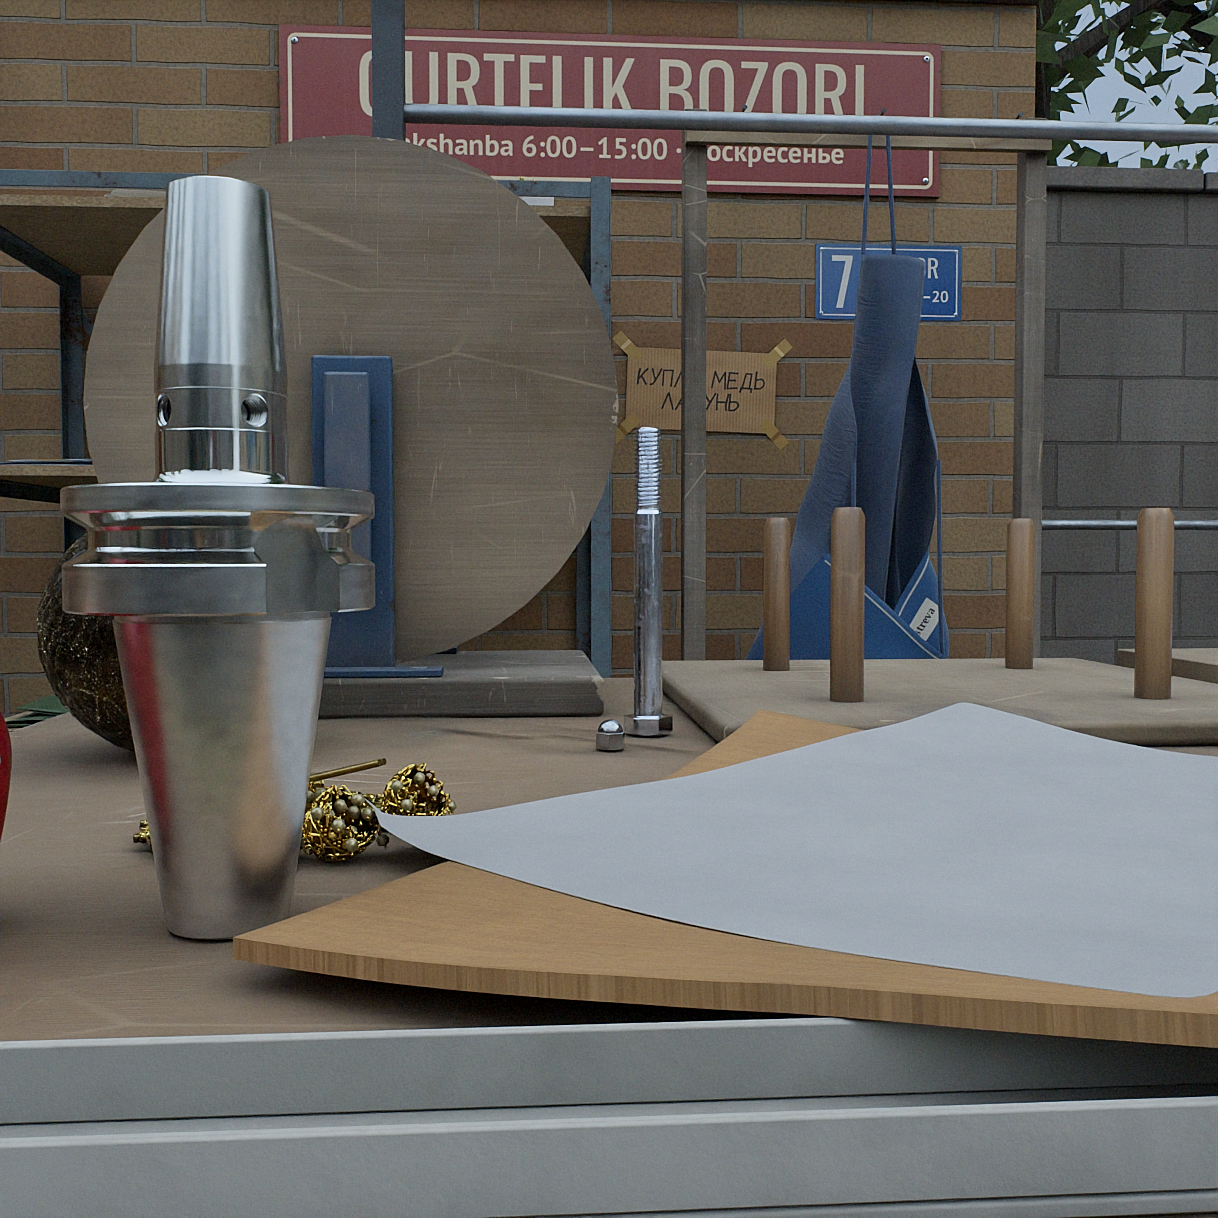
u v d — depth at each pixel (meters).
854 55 2.316
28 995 0.211
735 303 2.327
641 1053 0.161
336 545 0.241
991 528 2.382
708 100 2.299
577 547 2.291
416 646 0.603
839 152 2.321
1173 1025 0.146
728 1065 0.162
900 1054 0.164
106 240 1.958
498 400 0.601
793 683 0.620
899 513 2.097
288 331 0.592
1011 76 2.348
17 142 2.219
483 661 0.663
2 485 1.924
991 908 0.238
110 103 2.228
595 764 0.446
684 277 2.070
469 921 0.224
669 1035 0.162
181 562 0.218
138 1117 0.157
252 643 0.230
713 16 2.302
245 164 0.587
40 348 2.236
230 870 0.237
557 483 0.604
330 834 0.311
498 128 2.272
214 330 0.234
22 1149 0.129
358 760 0.455
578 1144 0.134
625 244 2.307
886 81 2.322
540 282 0.600
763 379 2.333
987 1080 0.165
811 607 2.025
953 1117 0.137
